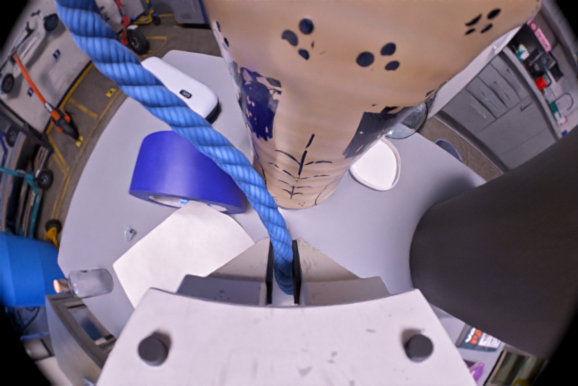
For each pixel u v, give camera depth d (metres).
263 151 0.102
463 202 0.157
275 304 0.188
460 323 0.178
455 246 0.133
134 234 0.191
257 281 0.057
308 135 0.065
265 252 0.075
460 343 0.154
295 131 0.065
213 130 0.054
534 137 0.623
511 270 0.058
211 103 0.227
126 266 0.179
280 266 0.079
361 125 0.054
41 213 0.688
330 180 0.129
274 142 0.082
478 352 0.145
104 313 0.144
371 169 0.249
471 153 1.220
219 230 0.209
